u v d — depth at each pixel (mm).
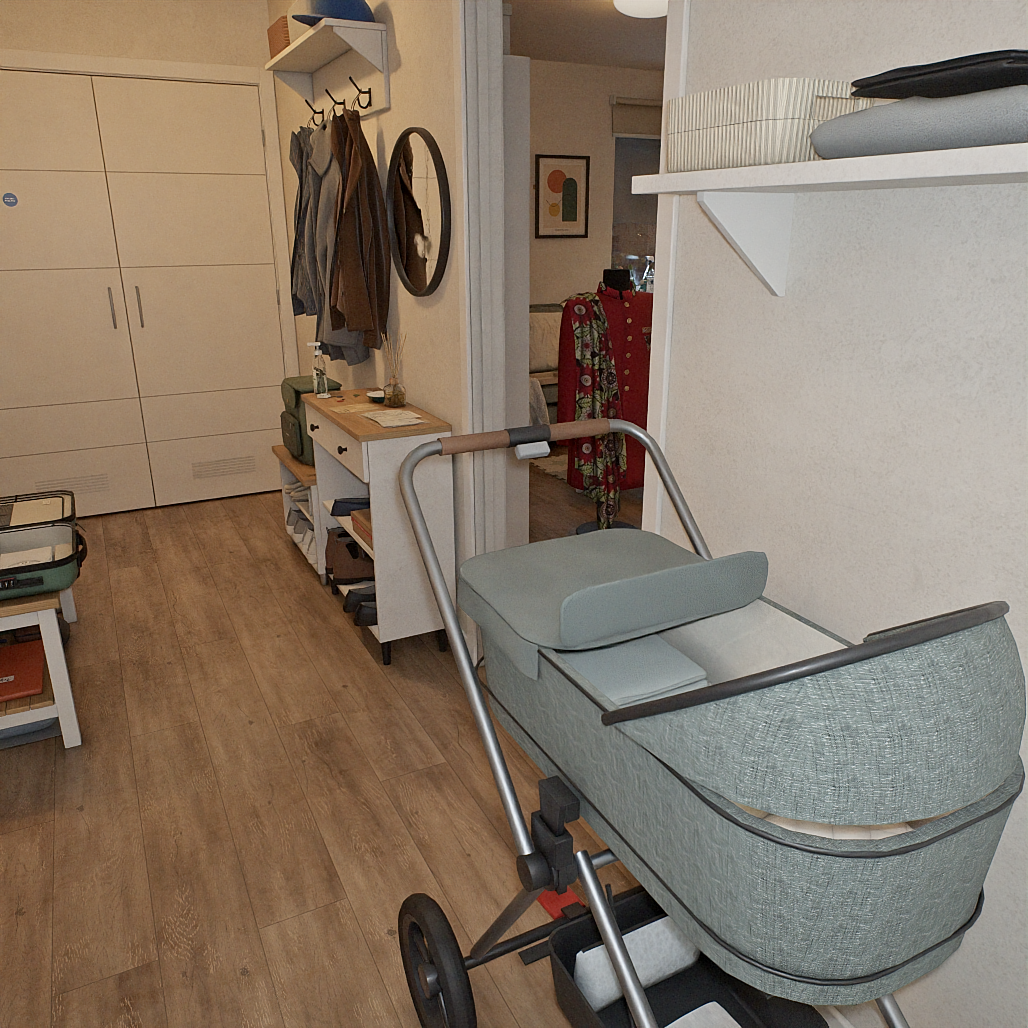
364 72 2841
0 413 3912
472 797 2151
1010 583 1068
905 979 857
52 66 3606
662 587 1139
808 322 1298
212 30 3847
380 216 2880
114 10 3660
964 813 799
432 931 1402
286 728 2450
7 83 3569
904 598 1217
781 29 1259
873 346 1198
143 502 4315
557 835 1086
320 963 1671
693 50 1434
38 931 1750
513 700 1244
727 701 781
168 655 2868
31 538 2471
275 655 2864
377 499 2582
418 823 2059
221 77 3903
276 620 3117
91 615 3165
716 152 1137
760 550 1474
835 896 779
